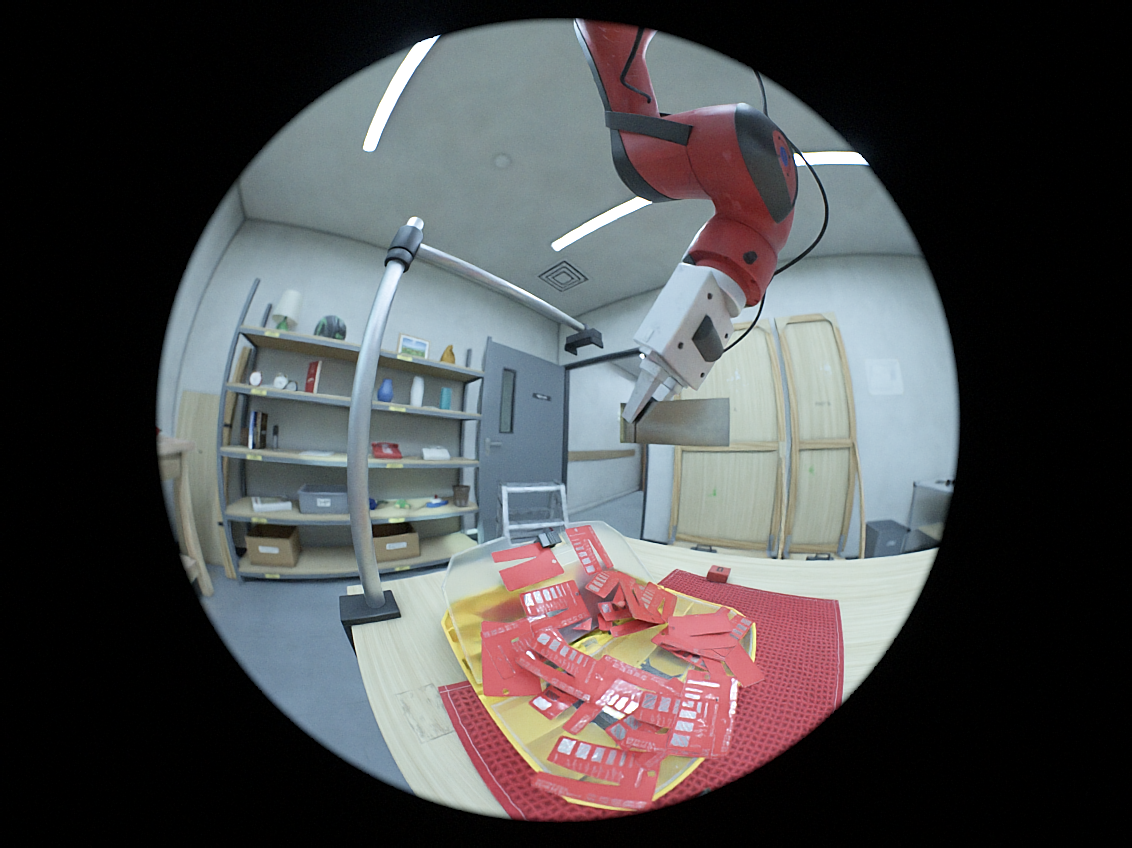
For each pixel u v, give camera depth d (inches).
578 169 38.03
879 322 24.46
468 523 83.04
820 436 42.69
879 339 25.62
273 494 33.17
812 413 45.09
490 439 86.89
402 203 41.43
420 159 28.90
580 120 23.70
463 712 3.55
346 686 10.65
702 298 5.90
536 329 114.96
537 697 4.19
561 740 2.50
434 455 64.00
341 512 41.21
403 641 6.35
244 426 26.77
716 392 68.67
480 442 71.66
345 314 51.49
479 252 70.14
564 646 6.33
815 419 44.26
